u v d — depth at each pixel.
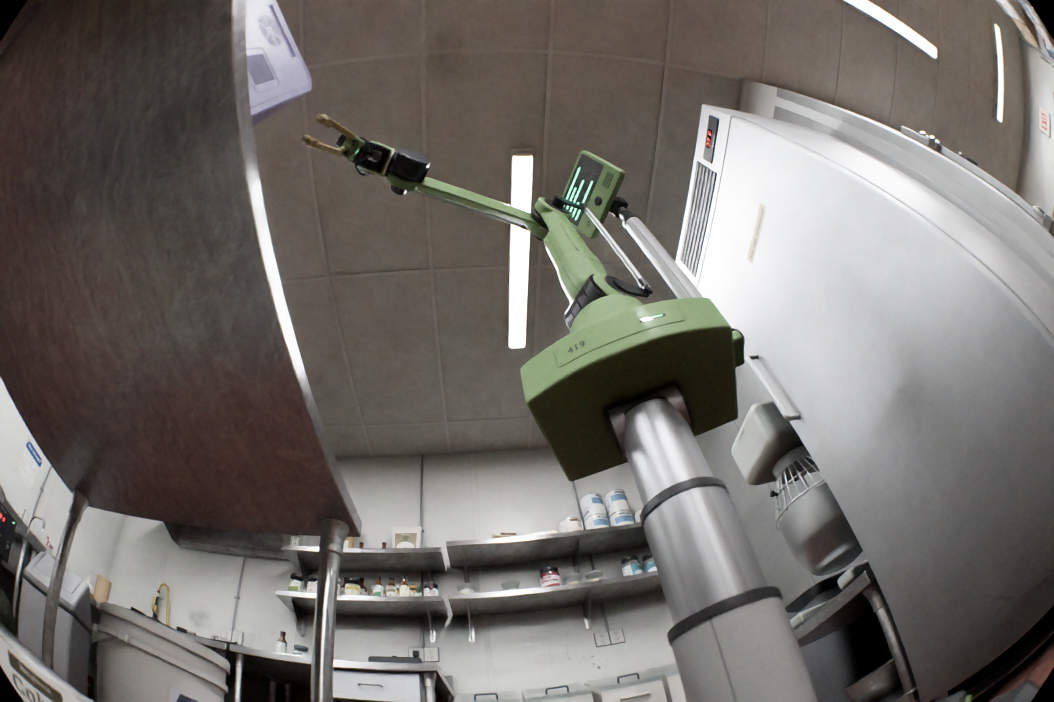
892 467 0.753
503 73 2.006
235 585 2.466
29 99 0.239
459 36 1.857
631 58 2.003
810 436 1.060
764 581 0.513
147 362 0.575
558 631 2.485
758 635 0.427
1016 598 0.305
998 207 0.754
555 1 1.790
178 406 0.637
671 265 1.143
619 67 2.035
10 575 0.926
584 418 0.848
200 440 0.690
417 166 1.136
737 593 0.486
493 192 2.396
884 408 0.790
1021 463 0.391
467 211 2.443
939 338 0.625
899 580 0.667
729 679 0.401
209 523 0.849
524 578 2.780
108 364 0.561
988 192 0.783
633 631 2.474
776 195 1.135
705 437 2.974
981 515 0.474
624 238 2.655
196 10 0.303
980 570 0.437
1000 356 0.465
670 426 0.732
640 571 2.670
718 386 0.847
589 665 2.299
